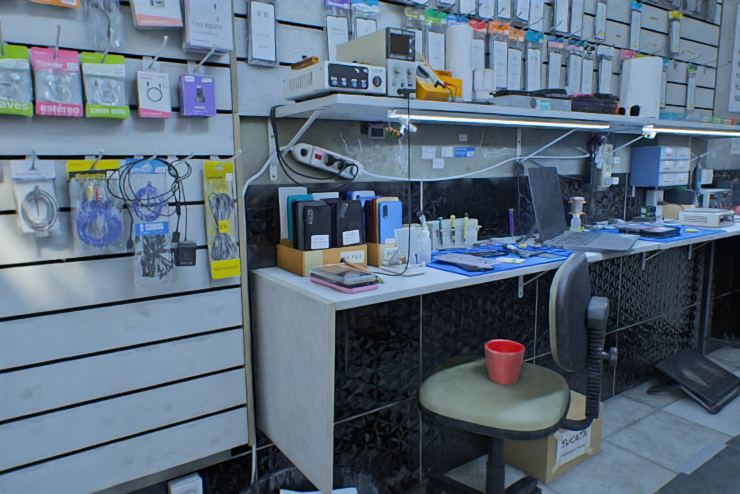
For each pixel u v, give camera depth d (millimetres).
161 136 1153
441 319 1803
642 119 1725
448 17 1618
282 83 1237
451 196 1761
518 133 1916
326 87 1070
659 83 1852
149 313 1183
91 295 1112
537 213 1660
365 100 1112
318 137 1462
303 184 1372
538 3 1859
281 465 1511
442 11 1638
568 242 1675
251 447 1450
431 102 1214
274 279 1268
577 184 2150
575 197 2083
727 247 3029
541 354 2148
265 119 1368
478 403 1322
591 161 2136
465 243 1736
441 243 1656
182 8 1122
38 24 1004
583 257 1305
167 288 1199
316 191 1470
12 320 1039
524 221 1990
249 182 1364
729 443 2087
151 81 1097
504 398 1345
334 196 1453
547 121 1470
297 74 1168
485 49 1755
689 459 1978
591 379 1313
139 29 1104
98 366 1136
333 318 1055
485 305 1920
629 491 1792
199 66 1135
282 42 1350
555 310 1182
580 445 1935
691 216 2181
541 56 1916
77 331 1105
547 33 1945
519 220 1934
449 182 1750
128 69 1101
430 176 1710
